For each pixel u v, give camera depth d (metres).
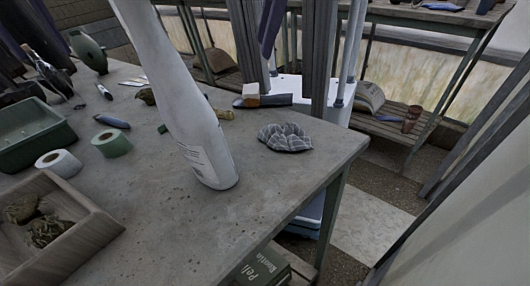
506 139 0.324
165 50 0.125
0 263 0.162
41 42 0.443
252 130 0.303
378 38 1.289
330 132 0.292
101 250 0.203
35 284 0.168
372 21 0.835
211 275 0.184
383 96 1.355
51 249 0.166
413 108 1.127
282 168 0.253
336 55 1.433
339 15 0.885
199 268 0.188
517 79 0.649
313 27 0.434
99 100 0.404
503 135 0.332
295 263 0.798
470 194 0.325
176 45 2.463
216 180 0.218
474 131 0.837
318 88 0.547
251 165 0.259
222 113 0.318
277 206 0.221
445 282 0.215
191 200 0.232
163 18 2.241
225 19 1.815
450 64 1.180
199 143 0.175
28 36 0.425
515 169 0.220
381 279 0.655
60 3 1.672
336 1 0.402
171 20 2.197
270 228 0.208
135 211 0.229
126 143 0.289
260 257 0.631
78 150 0.306
